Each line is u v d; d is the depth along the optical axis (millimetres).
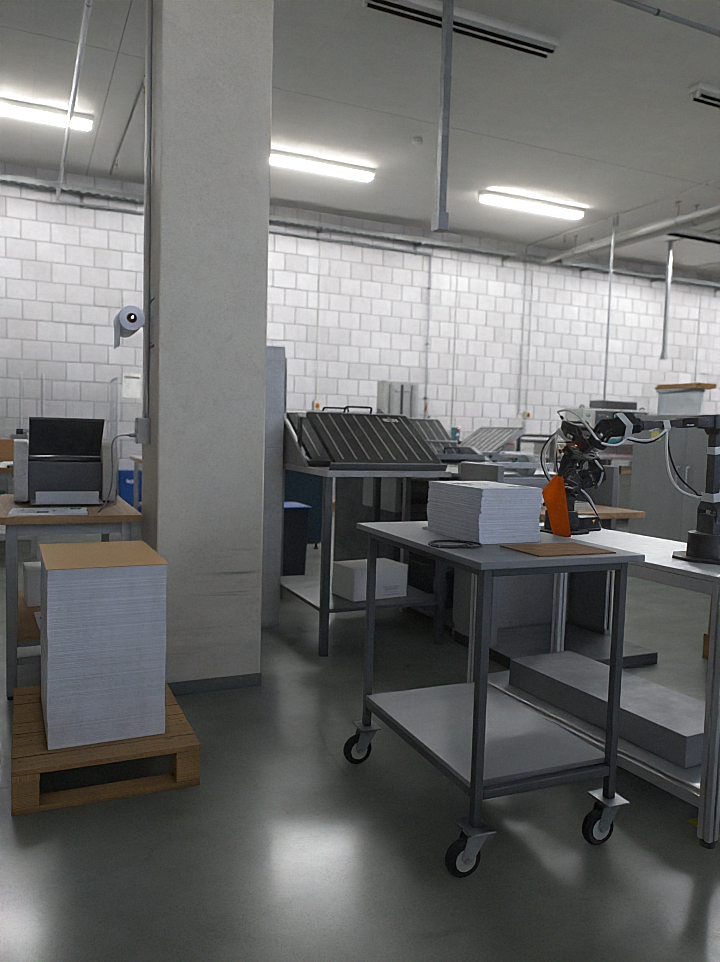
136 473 8782
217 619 3195
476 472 3888
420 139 7458
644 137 7301
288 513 5340
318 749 2661
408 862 1980
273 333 10030
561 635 3243
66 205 8875
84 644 2309
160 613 2400
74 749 2298
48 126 7477
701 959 1644
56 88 6617
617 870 1972
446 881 1901
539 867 1975
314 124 7230
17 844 2008
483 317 11358
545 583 4266
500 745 2161
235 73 3046
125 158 8316
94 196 8916
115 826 2113
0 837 2039
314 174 8651
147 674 2399
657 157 7810
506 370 11604
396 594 4051
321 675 3460
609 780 2082
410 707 2437
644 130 7136
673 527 6277
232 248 3097
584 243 11370
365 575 3938
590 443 2284
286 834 2098
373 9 5224
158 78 2995
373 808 2257
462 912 1780
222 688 3223
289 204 9842
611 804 2059
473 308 11273
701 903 1842
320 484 7012
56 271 8881
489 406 11528
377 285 10597
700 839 2104
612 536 2817
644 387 12784
